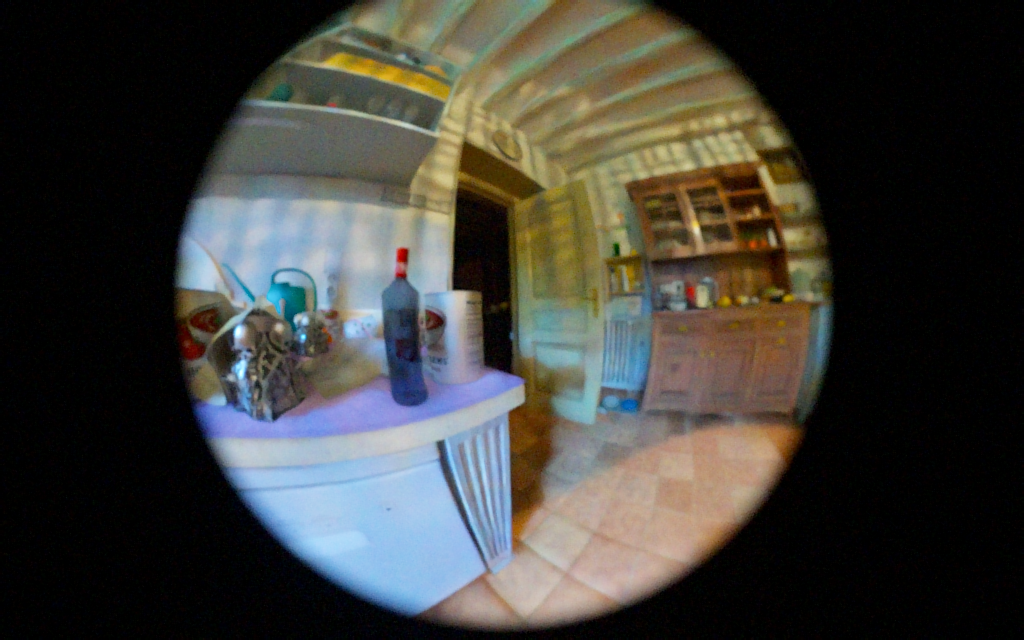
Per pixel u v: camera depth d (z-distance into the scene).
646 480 0.396
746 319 0.429
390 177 0.562
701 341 0.728
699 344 0.739
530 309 1.534
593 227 1.162
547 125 1.257
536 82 0.733
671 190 0.933
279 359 0.065
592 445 0.852
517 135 1.337
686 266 1.088
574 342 1.262
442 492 0.133
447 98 0.441
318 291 0.423
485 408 0.169
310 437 0.051
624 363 1.525
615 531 0.198
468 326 0.210
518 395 0.204
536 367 1.483
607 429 0.979
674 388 0.844
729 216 0.536
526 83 0.753
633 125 0.906
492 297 3.214
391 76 0.233
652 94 0.487
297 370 0.089
